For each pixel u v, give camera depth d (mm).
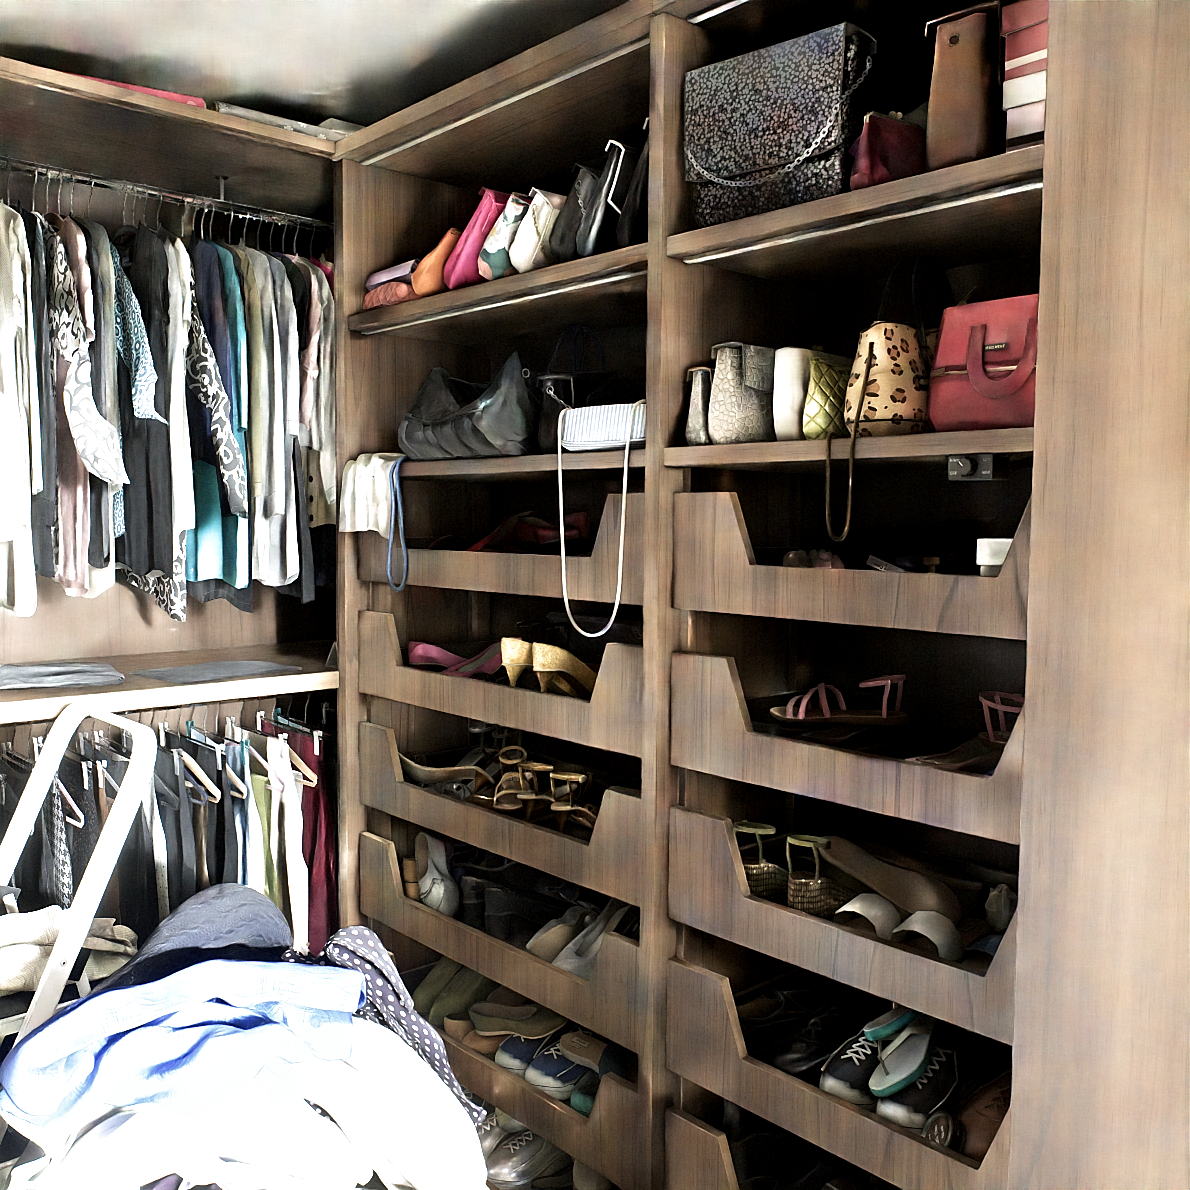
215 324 2540
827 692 2113
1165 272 981
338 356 2605
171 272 2444
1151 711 1005
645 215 1931
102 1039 1485
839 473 2088
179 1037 1478
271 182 2769
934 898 1787
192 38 2459
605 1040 2398
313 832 2869
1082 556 1045
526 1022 2381
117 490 2370
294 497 2648
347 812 2660
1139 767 1014
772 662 2078
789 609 1705
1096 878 1047
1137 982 1023
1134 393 1005
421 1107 1620
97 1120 1488
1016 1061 1114
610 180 1941
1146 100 988
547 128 2350
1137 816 1017
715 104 1760
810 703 1996
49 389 2269
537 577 2148
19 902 2367
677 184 1844
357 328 2573
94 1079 1432
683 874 1892
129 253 2571
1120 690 1024
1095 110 1021
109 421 2394
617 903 2392
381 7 2301
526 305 2276
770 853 2038
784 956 1738
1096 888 1048
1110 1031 1043
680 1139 1922
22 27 2411
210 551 2678
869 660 2060
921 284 1709
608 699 2013
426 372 2738
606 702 2017
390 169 2638
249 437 2607
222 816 2646
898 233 1679
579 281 2036
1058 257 1051
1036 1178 1103
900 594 1561
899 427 1575
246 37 2451
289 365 2602
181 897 2595
